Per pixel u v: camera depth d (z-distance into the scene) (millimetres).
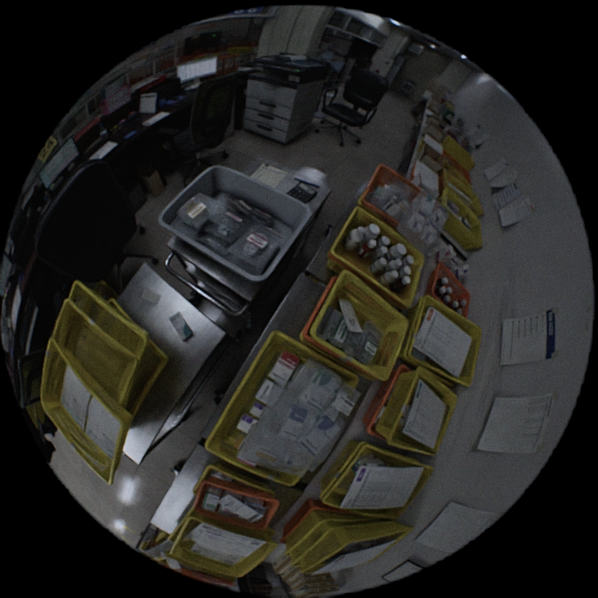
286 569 341
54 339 291
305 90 1324
